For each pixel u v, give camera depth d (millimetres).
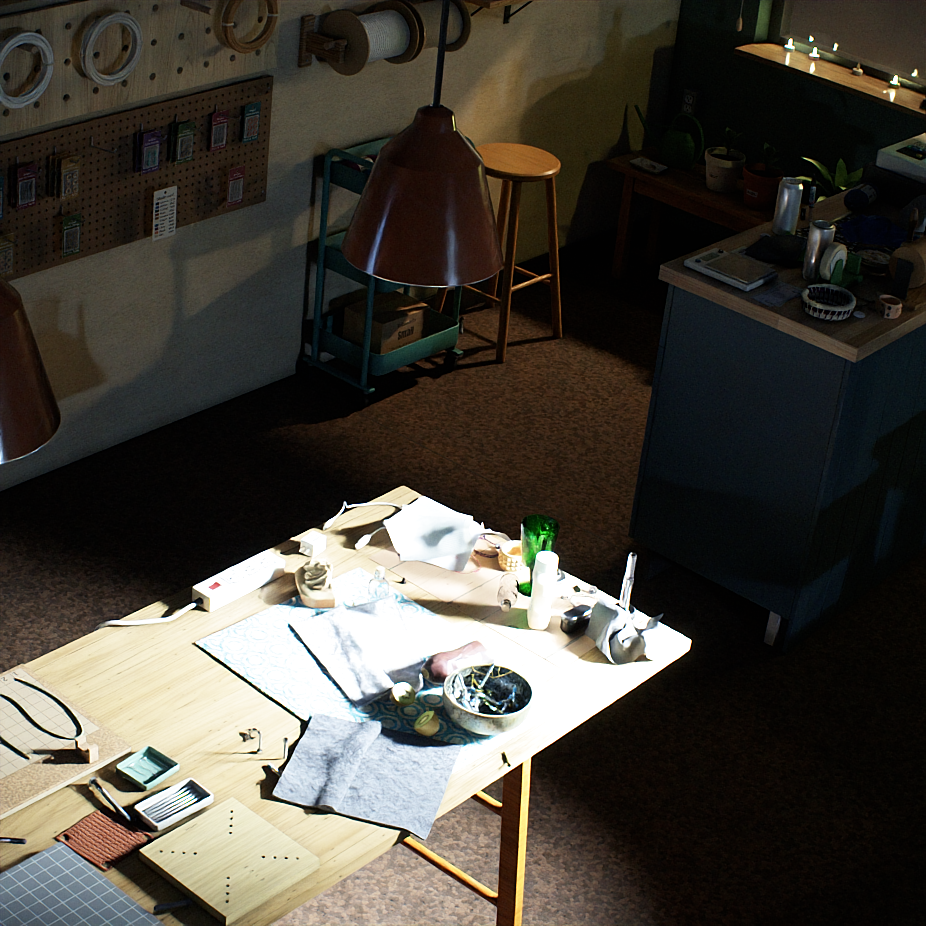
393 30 5369
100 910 2678
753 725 4512
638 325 6547
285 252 5692
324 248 5694
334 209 5788
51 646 4529
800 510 4627
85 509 5114
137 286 5257
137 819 2900
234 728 3137
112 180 4981
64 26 4609
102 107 4828
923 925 3889
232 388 5757
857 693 4668
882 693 4676
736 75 6763
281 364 5893
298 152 5553
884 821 4210
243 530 5099
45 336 5056
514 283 6695
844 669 4760
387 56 5422
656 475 4919
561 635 3478
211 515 5152
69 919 2652
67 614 4658
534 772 4279
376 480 5410
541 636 3470
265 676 3272
